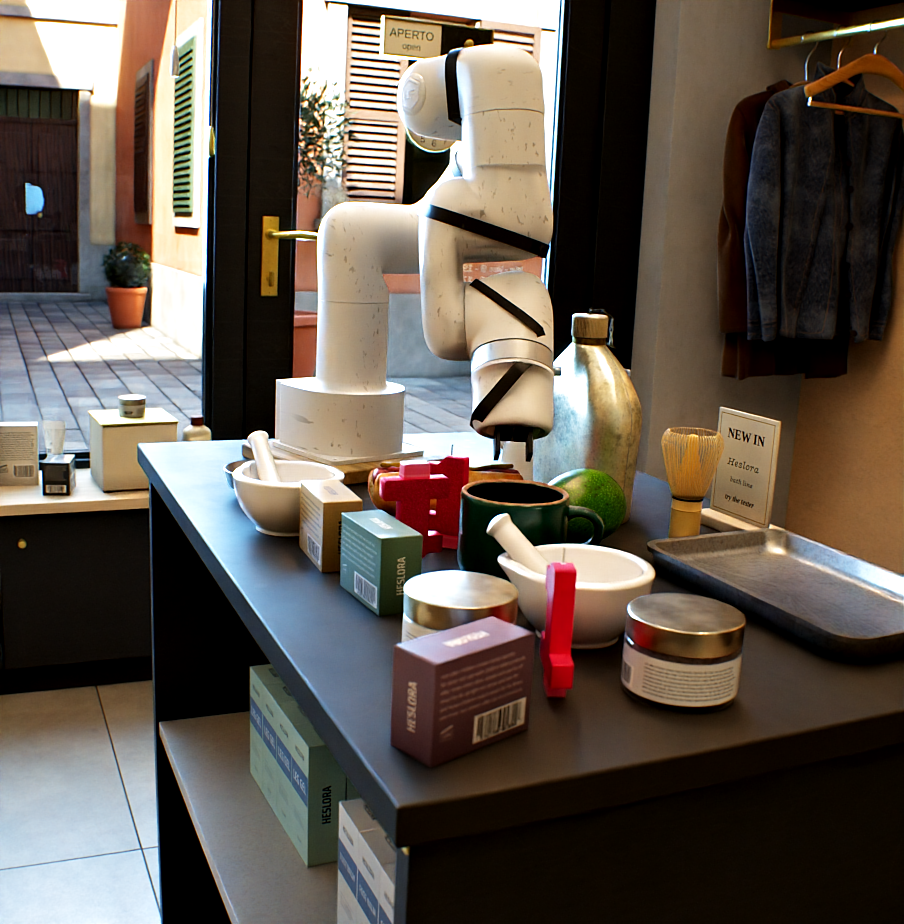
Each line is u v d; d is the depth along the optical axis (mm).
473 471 1046
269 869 1068
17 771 2073
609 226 3084
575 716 630
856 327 2886
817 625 734
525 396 985
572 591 639
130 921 1641
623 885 606
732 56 2995
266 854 1094
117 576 2425
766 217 2701
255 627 777
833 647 727
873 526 3070
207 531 966
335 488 904
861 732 642
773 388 3290
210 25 2561
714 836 626
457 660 559
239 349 2734
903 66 2878
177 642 1365
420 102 1052
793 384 3319
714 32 2956
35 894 1689
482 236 1003
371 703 635
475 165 1003
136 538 2425
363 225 1181
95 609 2420
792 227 2774
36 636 2378
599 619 711
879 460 3040
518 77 985
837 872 679
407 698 568
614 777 570
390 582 776
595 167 3045
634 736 607
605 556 787
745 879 645
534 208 1000
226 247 2668
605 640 732
